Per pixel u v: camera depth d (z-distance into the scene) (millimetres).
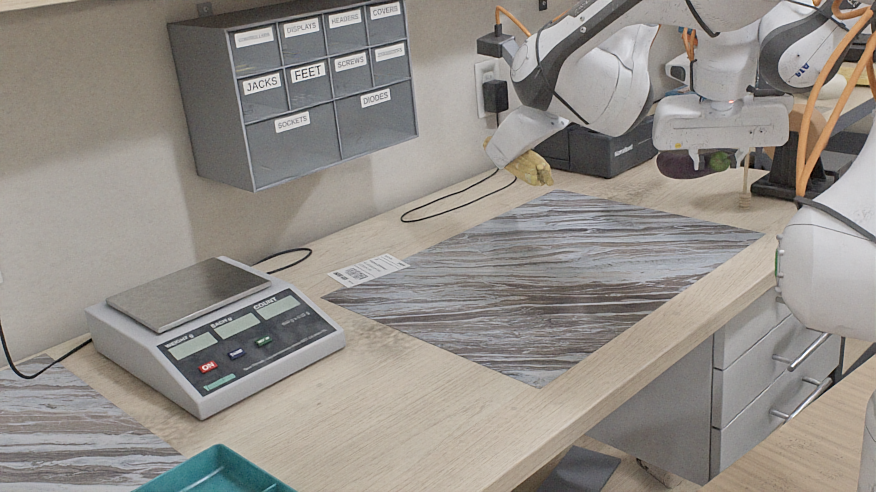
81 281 1260
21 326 1211
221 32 1173
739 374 1334
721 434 1333
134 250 1309
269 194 1463
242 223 1437
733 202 1550
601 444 2118
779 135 1310
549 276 1321
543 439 940
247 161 1236
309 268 1426
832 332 631
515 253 1413
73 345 1236
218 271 1241
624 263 1343
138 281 1324
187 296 1169
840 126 2023
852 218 602
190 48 1245
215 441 986
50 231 1213
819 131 1491
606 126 1088
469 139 1791
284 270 1427
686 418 1370
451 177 1775
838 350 1646
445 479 890
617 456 2069
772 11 1170
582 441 2135
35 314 1222
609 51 1103
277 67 1240
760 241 1382
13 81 1138
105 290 1289
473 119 1787
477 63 1757
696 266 1312
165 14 1268
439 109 1711
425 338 1170
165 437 1001
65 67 1182
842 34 1086
